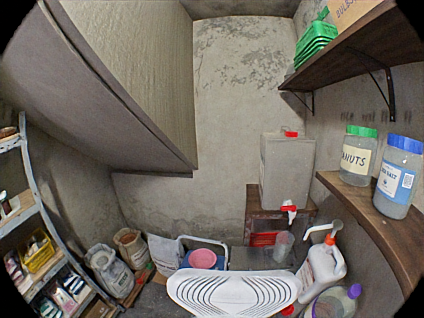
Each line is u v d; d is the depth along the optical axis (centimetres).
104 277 67.2
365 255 21.8
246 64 82.6
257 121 91.5
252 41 76.9
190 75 85.1
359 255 24.7
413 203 8.9
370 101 25.8
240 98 89.6
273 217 68.5
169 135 63.7
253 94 87.4
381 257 14.4
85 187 95.5
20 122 20.6
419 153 5.9
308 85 57.6
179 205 120.0
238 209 110.8
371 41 9.5
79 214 84.3
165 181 116.1
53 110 35.5
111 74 28.2
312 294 29.6
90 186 101.5
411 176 7.4
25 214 21.4
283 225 107.9
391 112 16.8
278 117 88.2
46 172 56.3
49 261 27.6
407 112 11.1
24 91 16.8
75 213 80.2
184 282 6.9
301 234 81.0
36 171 46.7
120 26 24.5
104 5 15.1
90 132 57.5
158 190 120.1
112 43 24.6
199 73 89.4
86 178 97.5
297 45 41.9
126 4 21.9
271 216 68.6
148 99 46.3
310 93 71.9
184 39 69.5
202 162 105.7
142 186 122.8
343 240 36.8
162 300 88.5
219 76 87.9
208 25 77.7
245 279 7.0
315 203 68.6
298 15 54.2
